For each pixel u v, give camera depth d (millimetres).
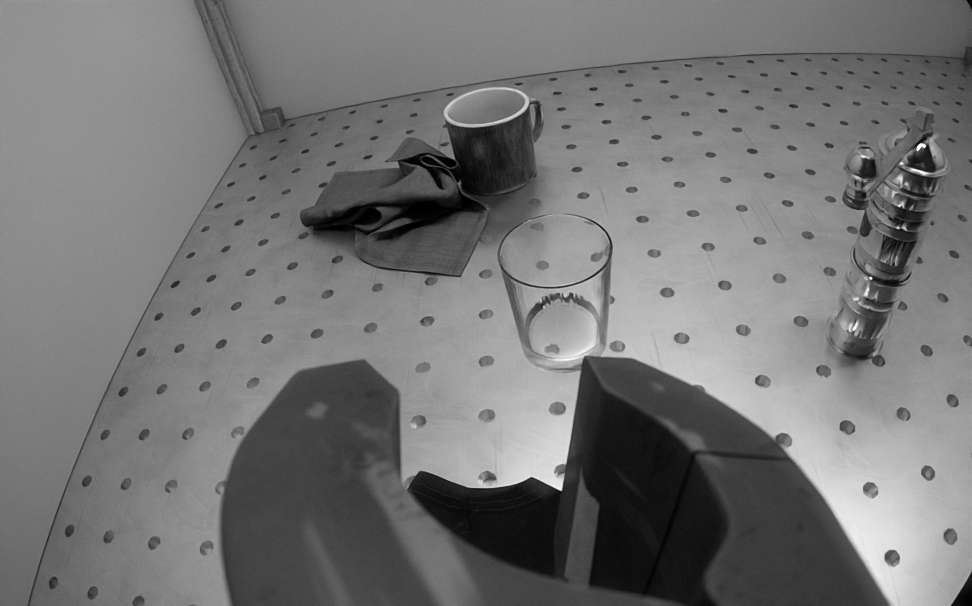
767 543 61
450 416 421
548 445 388
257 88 845
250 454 77
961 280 408
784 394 377
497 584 56
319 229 631
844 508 305
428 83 847
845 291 367
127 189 568
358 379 109
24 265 410
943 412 328
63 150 465
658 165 607
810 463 334
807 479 72
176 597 339
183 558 362
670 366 416
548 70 829
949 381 344
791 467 75
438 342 476
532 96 781
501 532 345
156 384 498
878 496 303
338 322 515
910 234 298
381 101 862
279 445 80
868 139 585
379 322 506
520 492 363
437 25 782
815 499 68
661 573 88
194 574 352
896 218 297
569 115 722
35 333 416
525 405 416
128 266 563
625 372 117
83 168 496
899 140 261
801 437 350
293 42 795
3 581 314
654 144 640
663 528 89
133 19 572
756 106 673
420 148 624
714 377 401
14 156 399
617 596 55
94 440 458
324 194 680
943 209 477
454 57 817
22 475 371
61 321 452
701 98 706
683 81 750
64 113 465
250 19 765
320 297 545
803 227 497
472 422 413
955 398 334
